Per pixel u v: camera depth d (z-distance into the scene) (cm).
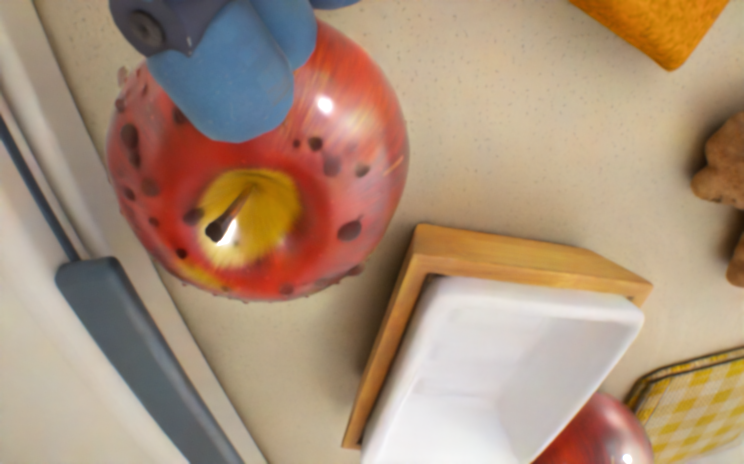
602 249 21.9
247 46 5.7
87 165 15.4
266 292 12.3
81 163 15.0
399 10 15.1
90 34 14.6
